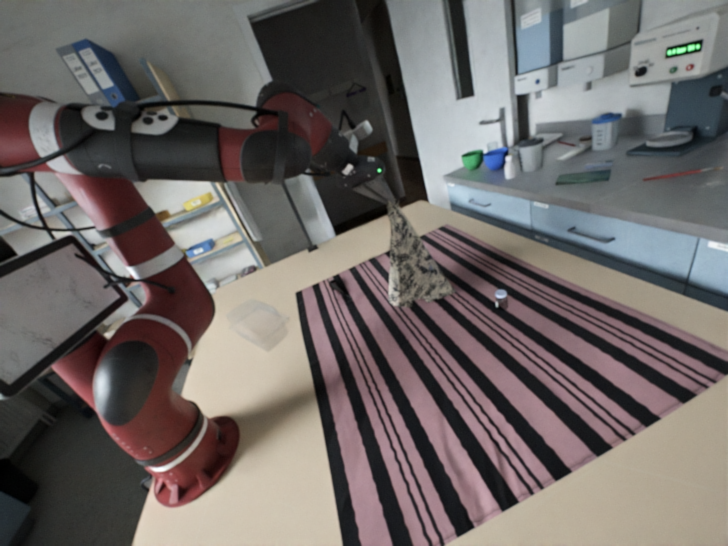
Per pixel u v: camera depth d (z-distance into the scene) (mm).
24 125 345
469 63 1910
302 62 3282
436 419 598
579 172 1070
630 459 446
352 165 612
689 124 986
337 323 985
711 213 659
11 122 342
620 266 871
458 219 1366
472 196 1438
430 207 1610
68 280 515
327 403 720
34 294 462
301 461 616
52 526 1574
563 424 515
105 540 1414
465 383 645
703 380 501
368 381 737
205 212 2272
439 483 501
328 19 3191
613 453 459
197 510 598
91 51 1503
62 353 477
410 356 761
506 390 602
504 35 1410
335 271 1323
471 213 1511
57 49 1464
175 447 596
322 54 3305
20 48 1644
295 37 3172
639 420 483
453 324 808
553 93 1473
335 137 559
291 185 2375
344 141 578
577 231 961
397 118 6387
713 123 931
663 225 709
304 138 455
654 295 677
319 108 3517
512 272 914
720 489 388
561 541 397
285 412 740
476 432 552
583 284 778
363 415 660
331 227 2611
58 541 1487
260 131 413
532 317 739
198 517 585
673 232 705
